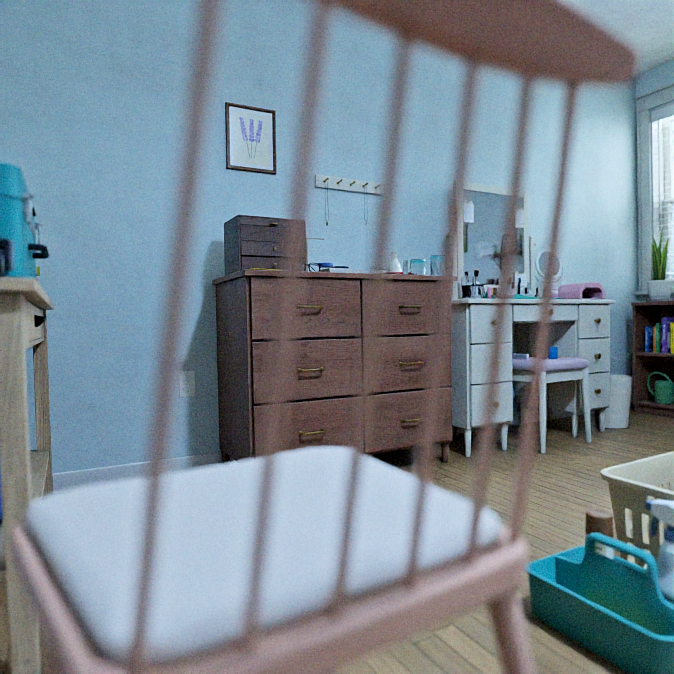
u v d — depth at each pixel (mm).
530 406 454
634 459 2346
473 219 2881
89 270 2068
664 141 3671
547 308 431
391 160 308
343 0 268
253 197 2383
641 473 1361
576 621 1019
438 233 2885
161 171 2191
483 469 422
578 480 2064
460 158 338
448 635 1061
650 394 3565
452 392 2521
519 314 2553
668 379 3366
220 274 2318
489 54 323
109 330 2107
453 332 2502
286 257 287
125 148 2123
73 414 2049
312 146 278
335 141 2576
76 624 365
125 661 317
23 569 470
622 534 1247
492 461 2374
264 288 1913
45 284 1996
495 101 3072
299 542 451
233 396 2089
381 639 380
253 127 2369
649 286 3434
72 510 537
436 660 982
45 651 1022
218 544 450
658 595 970
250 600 323
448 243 350
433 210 2867
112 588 375
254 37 2372
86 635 350
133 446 2157
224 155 2317
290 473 661
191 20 2237
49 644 380
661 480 1399
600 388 2857
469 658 985
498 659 981
